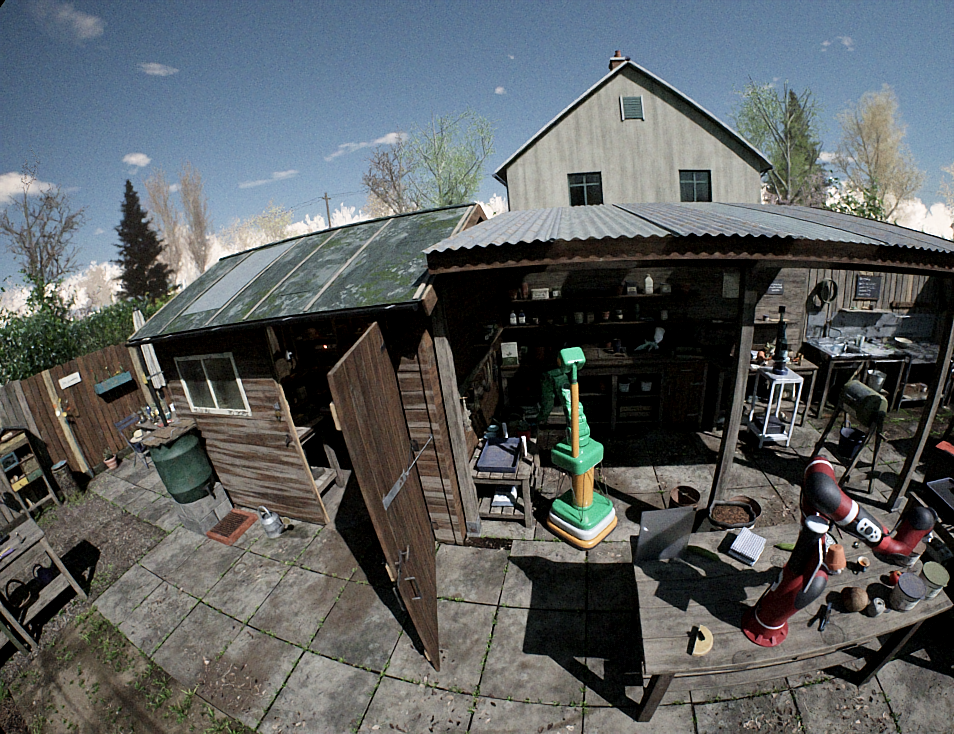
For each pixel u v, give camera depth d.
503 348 4.129
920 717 0.678
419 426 2.415
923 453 2.586
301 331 5.047
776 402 3.761
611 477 3.415
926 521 0.667
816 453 2.859
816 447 2.858
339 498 3.422
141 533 2.697
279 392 2.607
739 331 1.965
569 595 2.207
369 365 1.623
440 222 2.792
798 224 1.839
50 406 3.022
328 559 2.626
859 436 2.519
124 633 1.572
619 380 4.232
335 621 2.059
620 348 4.205
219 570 2.399
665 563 1.528
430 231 2.666
